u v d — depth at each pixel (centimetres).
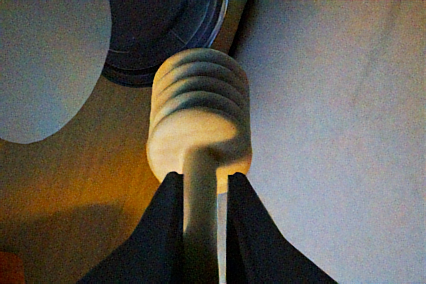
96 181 38.5
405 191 33.4
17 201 37.1
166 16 36.0
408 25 33.3
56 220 38.4
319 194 36.3
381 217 34.2
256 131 38.7
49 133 30.3
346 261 35.3
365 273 34.7
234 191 18.5
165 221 17.1
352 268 35.1
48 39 28.4
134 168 39.2
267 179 38.2
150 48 36.1
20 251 38.3
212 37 35.8
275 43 37.9
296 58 37.1
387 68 34.0
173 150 21.9
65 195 38.1
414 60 33.2
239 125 21.8
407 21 33.4
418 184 33.0
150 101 38.0
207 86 22.5
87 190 38.5
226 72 23.0
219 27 35.7
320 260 36.2
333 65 35.8
